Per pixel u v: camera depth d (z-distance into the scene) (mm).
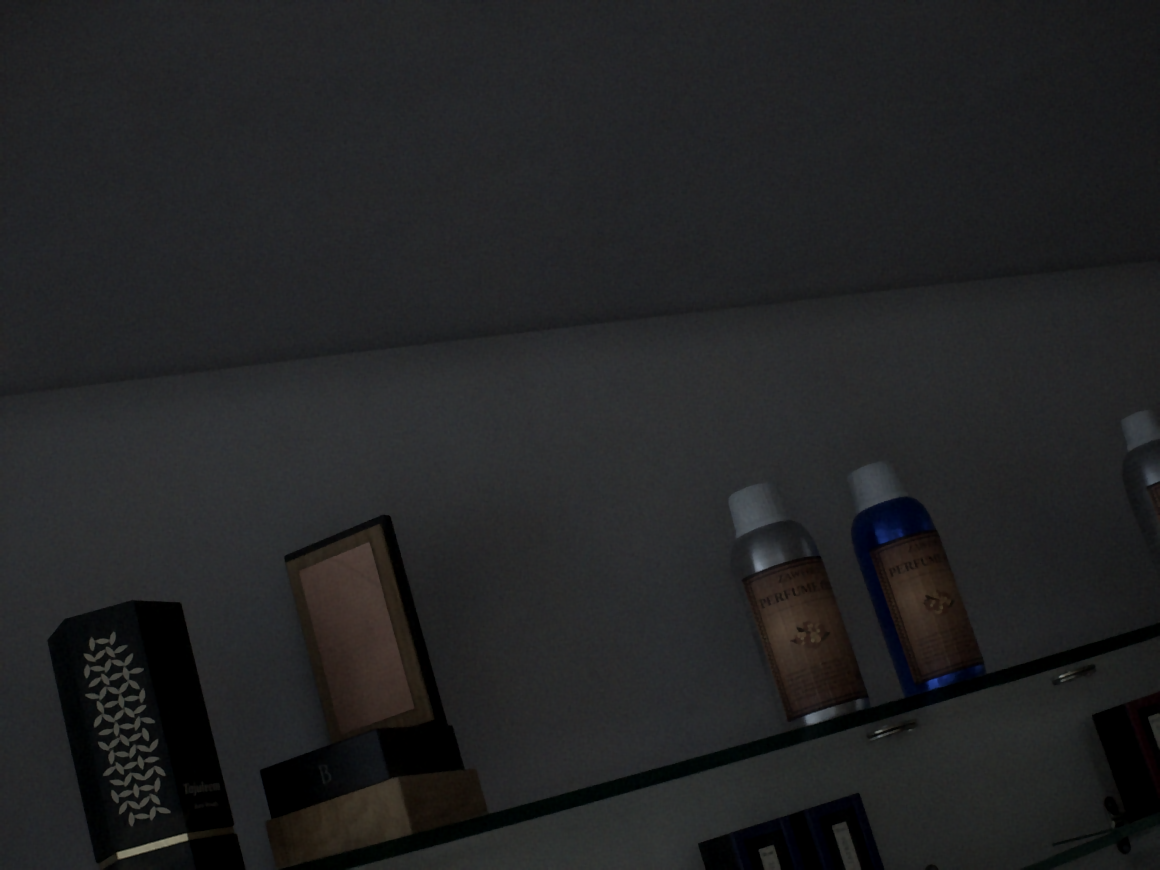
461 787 1237
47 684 1312
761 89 1262
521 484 1570
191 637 1379
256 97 1048
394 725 1283
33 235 1131
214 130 1071
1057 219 1799
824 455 1737
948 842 1611
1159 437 1662
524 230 1390
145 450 1424
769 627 1382
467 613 1495
